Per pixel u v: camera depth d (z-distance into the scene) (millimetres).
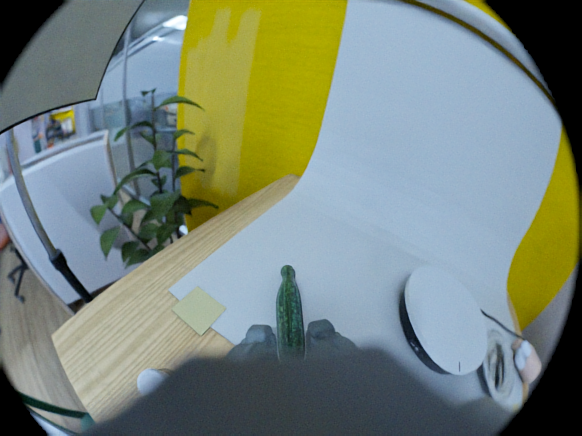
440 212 374
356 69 339
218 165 752
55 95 77
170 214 769
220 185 802
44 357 294
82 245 567
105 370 103
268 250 292
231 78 525
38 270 380
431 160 351
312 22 318
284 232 336
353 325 204
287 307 186
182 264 243
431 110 295
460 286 222
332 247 323
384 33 246
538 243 181
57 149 485
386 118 368
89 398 68
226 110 602
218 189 821
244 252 280
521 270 251
